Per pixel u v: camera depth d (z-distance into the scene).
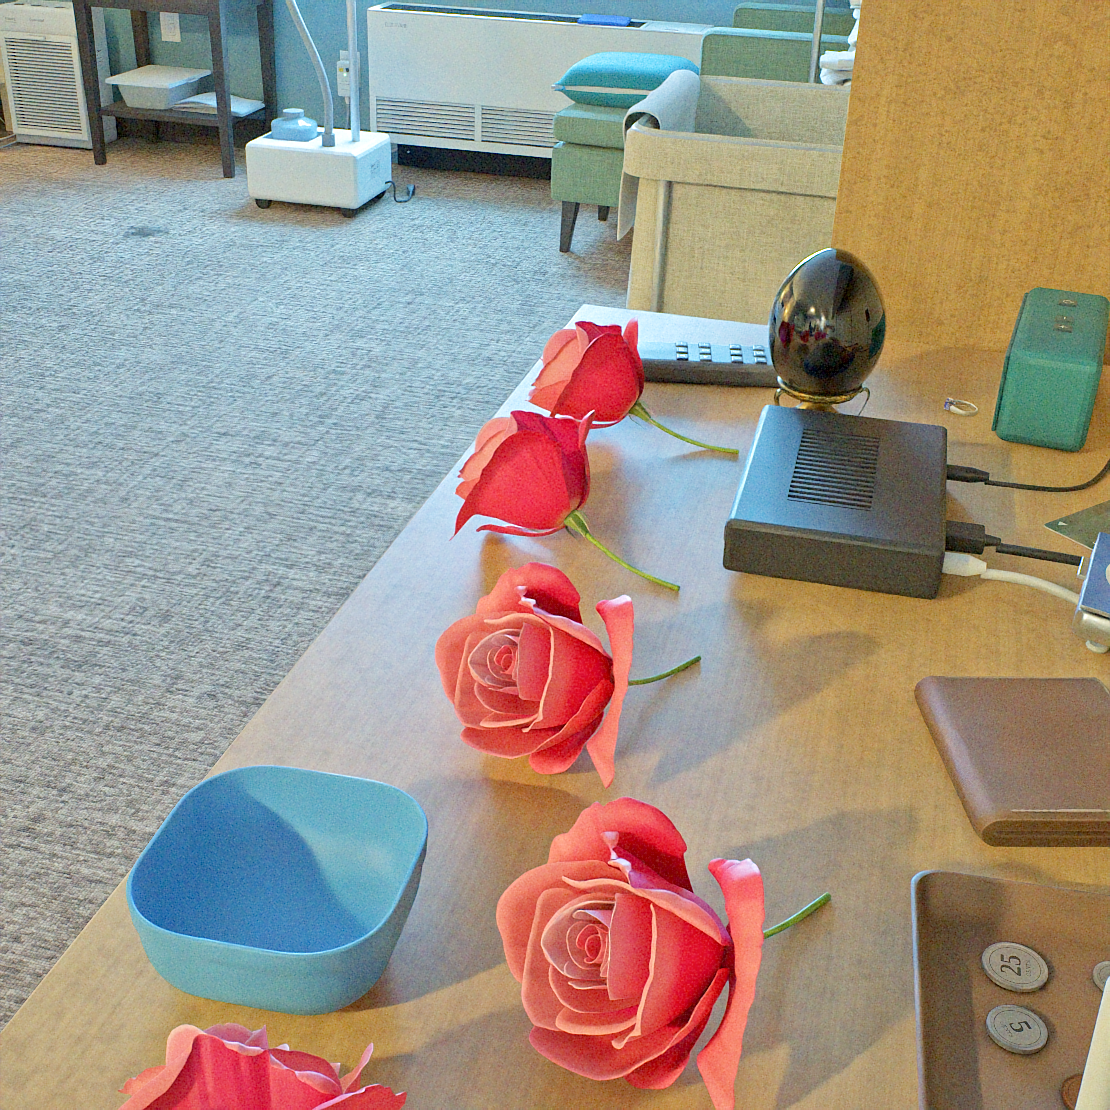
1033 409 0.964
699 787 0.638
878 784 0.644
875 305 0.942
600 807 0.515
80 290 3.615
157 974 0.529
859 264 0.943
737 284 1.961
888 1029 0.517
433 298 3.648
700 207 1.929
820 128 2.245
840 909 0.572
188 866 0.552
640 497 0.896
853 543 0.780
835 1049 0.508
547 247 4.078
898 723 0.687
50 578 2.333
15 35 4.773
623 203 2.050
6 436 2.819
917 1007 0.503
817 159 1.842
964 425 1.015
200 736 1.966
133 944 0.542
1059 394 0.954
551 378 0.957
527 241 4.125
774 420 0.920
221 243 4.012
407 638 0.741
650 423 0.976
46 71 4.805
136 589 2.311
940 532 0.788
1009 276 1.181
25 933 1.624
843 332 0.935
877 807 0.630
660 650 0.738
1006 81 1.114
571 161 3.886
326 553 2.438
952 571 0.794
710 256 1.954
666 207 1.928
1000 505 0.902
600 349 0.935
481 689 0.639
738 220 1.923
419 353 3.297
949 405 1.033
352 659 0.722
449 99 4.539
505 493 0.799
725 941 0.472
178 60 4.949
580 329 0.950
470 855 0.593
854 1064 0.502
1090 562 0.776
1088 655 0.747
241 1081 0.404
